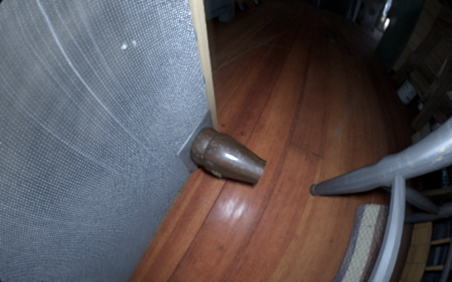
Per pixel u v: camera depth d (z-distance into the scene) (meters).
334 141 0.311
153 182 0.151
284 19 0.758
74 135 0.055
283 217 0.243
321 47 0.557
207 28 0.647
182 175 0.217
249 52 0.498
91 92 0.057
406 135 0.304
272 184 0.274
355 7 1.025
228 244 0.225
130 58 0.070
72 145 0.055
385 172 0.092
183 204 0.262
